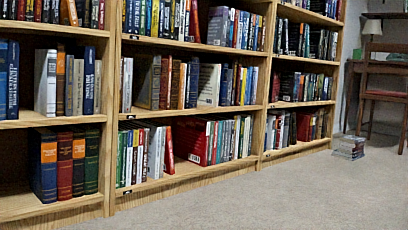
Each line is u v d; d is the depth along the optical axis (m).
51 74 1.002
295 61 2.278
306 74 2.124
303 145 2.159
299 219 1.267
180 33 1.337
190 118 1.595
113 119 1.136
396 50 2.420
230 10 1.530
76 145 1.086
